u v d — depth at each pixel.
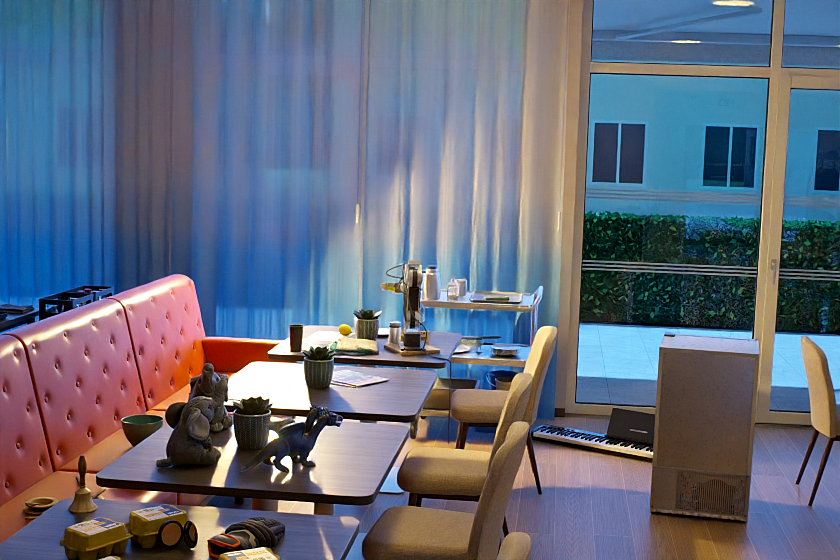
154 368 5.970
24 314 6.702
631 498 6.030
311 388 5.000
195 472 3.720
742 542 5.398
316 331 6.436
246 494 3.572
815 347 5.907
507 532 5.154
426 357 5.778
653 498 5.754
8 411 4.432
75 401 5.009
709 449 5.656
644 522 5.652
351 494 3.546
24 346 4.683
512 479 3.955
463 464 4.899
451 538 3.993
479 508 3.854
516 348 7.174
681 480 5.879
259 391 4.900
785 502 6.023
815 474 6.555
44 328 4.911
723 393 5.608
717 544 5.363
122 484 3.619
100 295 7.065
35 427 4.626
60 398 4.879
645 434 6.955
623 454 6.807
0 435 4.341
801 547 5.346
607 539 5.396
